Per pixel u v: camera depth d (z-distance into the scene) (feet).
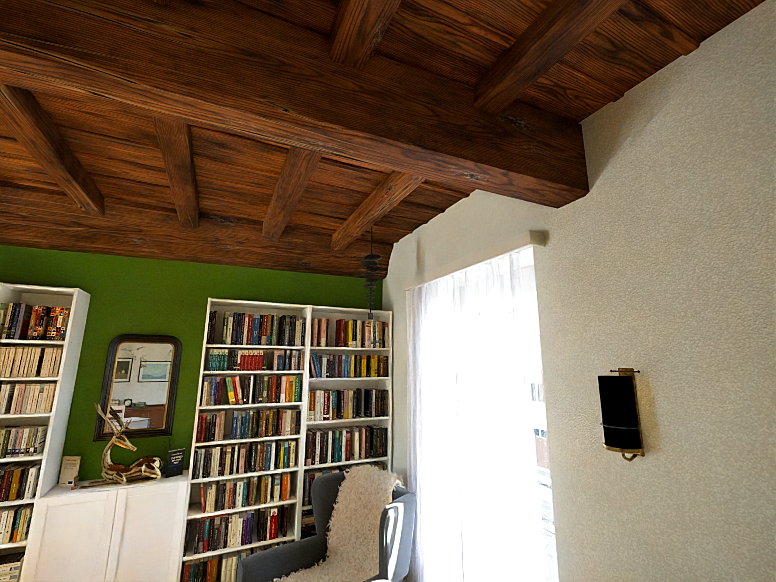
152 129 6.065
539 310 6.190
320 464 9.676
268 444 9.220
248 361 9.379
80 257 8.892
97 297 8.895
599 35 4.263
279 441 9.500
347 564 7.937
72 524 7.275
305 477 9.473
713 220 4.080
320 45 4.157
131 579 7.511
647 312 4.621
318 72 4.078
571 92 5.171
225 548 8.429
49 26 3.122
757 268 3.705
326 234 10.913
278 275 10.914
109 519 7.514
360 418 10.343
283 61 3.934
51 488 7.673
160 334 9.327
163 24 3.501
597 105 5.428
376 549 7.549
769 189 3.679
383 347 11.083
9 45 3.006
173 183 7.086
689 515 4.028
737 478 3.694
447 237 9.002
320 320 10.617
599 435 5.038
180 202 7.941
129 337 8.876
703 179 4.204
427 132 4.518
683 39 4.263
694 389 4.094
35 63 3.131
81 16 3.233
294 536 9.038
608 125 5.351
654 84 4.806
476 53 4.527
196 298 9.838
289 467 9.350
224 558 8.429
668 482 4.239
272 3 3.911
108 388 8.535
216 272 10.176
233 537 8.523
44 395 7.523
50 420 7.444
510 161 4.985
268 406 10.103
